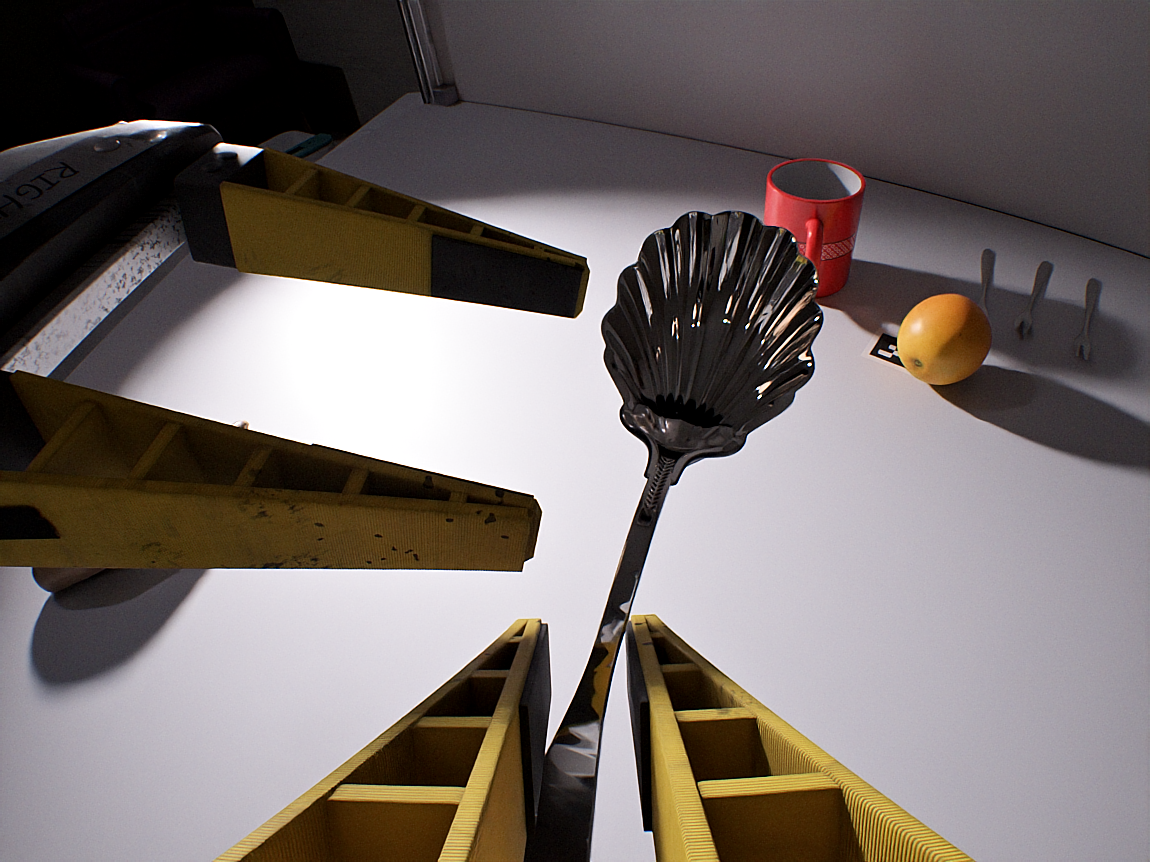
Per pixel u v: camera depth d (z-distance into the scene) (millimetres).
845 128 657
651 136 810
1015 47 498
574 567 395
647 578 383
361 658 370
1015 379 449
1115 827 250
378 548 90
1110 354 453
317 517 84
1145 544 344
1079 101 490
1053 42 474
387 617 387
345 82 2507
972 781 279
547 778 89
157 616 407
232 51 2371
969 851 259
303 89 2285
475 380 526
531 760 67
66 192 114
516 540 90
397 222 132
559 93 874
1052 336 475
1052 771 274
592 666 90
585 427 474
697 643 351
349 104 2594
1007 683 308
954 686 312
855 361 484
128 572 435
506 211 717
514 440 474
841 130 661
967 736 294
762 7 624
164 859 299
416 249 136
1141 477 376
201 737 346
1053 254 547
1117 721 282
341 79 2511
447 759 61
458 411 503
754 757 60
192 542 86
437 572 405
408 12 901
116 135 135
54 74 2093
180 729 350
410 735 60
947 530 375
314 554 90
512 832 57
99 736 350
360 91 2482
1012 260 547
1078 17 448
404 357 559
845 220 487
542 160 799
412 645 373
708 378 129
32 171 119
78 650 394
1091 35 450
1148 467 380
